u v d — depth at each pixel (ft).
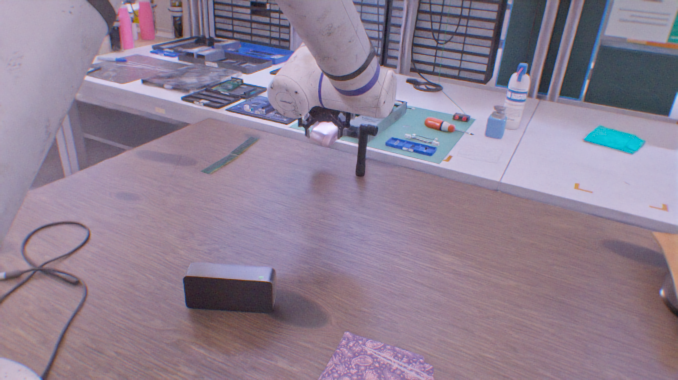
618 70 6.488
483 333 2.767
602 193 4.341
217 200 3.912
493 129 5.331
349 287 3.055
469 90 7.018
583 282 3.238
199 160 4.544
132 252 3.244
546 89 6.973
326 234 3.569
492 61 7.322
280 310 2.837
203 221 3.628
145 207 3.755
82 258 3.158
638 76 6.413
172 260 3.193
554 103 6.692
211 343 2.585
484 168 4.668
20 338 2.541
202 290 2.746
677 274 2.915
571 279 3.260
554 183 4.465
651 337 2.816
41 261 3.107
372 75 2.968
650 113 6.514
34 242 3.279
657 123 6.180
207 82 6.408
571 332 2.815
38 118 1.486
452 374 2.495
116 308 2.774
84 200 3.795
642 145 5.441
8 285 2.892
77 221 3.532
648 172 4.807
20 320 2.652
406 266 3.282
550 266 3.377
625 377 2.543
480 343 2.697
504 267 3.336
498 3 6.822
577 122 6.034
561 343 2.733
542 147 5.231
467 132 5.325
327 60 2.651
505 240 3.636
